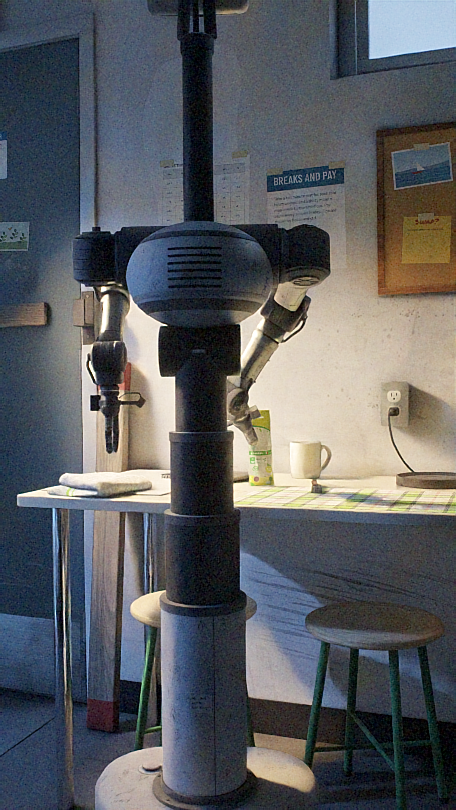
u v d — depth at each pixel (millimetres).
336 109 2062
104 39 2296
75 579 2375
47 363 2391
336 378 2080
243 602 1333
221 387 1327
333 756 2027
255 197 2146
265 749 1517
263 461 1826
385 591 2047
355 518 1454
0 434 2457
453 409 1977
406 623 1712
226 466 1324
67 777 1751
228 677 1305
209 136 1310
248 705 1980
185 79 1308
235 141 2162
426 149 1971
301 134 2097
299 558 2126
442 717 2003
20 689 2454
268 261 1307
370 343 2046
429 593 2008
